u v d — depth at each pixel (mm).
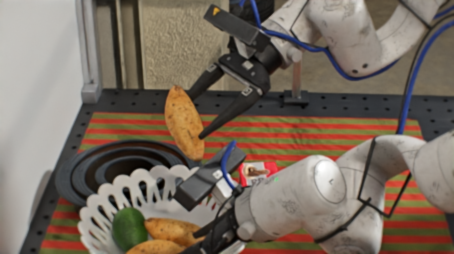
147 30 3022
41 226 1434
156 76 3129
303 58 4092
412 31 1121
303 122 1762
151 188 1262
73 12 1734
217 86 3142
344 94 1878
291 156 1641
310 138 1703
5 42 1278
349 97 1865
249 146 1676
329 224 878
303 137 1707
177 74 3120
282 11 1128
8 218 1311
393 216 1459
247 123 1759
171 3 2958
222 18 1089
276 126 1747
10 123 1317
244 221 933
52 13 1561
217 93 1883
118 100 1855
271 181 910
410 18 1126
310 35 1124
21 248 1377
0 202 1269
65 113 1692
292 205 877
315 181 863
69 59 1714
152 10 2976
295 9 1121
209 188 949
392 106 1827
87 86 1843
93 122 1765
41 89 1502
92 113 1802
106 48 3071
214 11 1106
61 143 1663
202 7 2962
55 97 1606
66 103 1698
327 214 872
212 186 954
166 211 1254
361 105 1831
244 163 1532
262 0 3991
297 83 1825
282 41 1106
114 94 1881
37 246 1383
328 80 3876
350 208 892
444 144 795
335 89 3794
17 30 1339
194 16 2983
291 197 875
